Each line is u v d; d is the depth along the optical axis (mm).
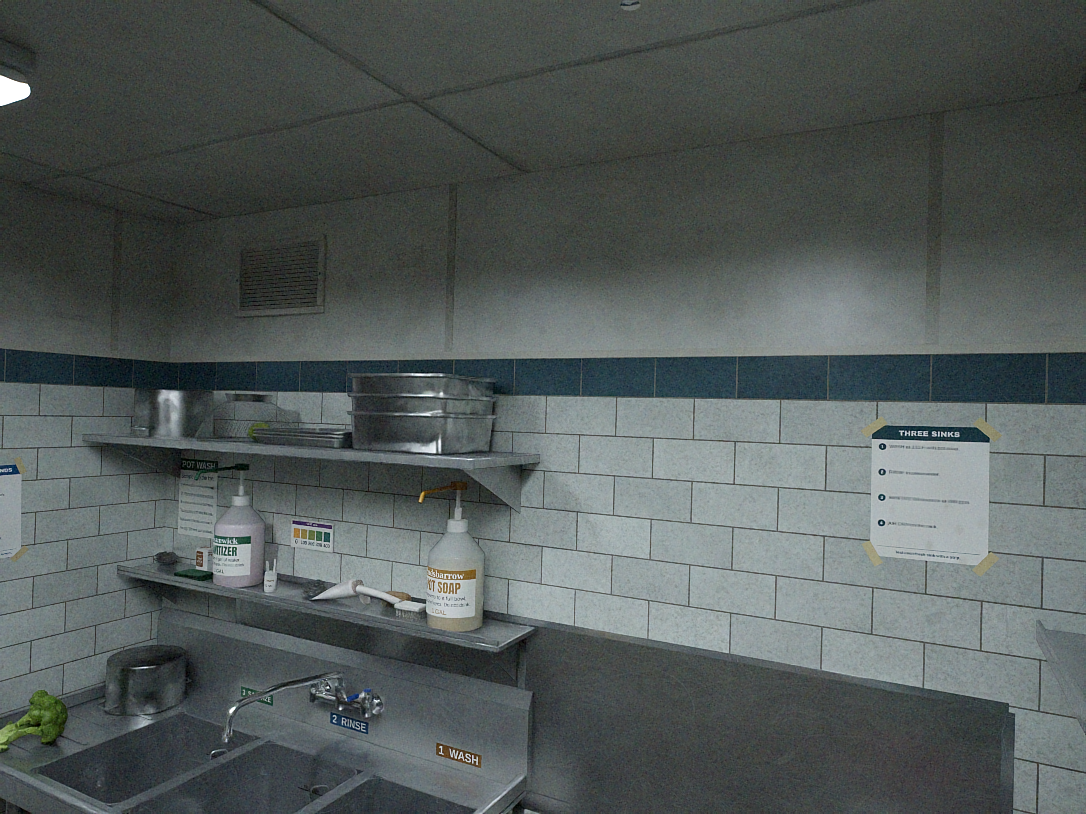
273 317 2423
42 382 2281
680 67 1353
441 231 2112
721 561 1715
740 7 1150
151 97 1555
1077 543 1399
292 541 2352
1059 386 1418
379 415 1825
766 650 1663
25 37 1312
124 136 1788
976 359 1484
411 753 2085
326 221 2322
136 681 2295
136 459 2559
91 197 2331
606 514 1853
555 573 1917
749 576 1685
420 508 2126
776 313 1669
